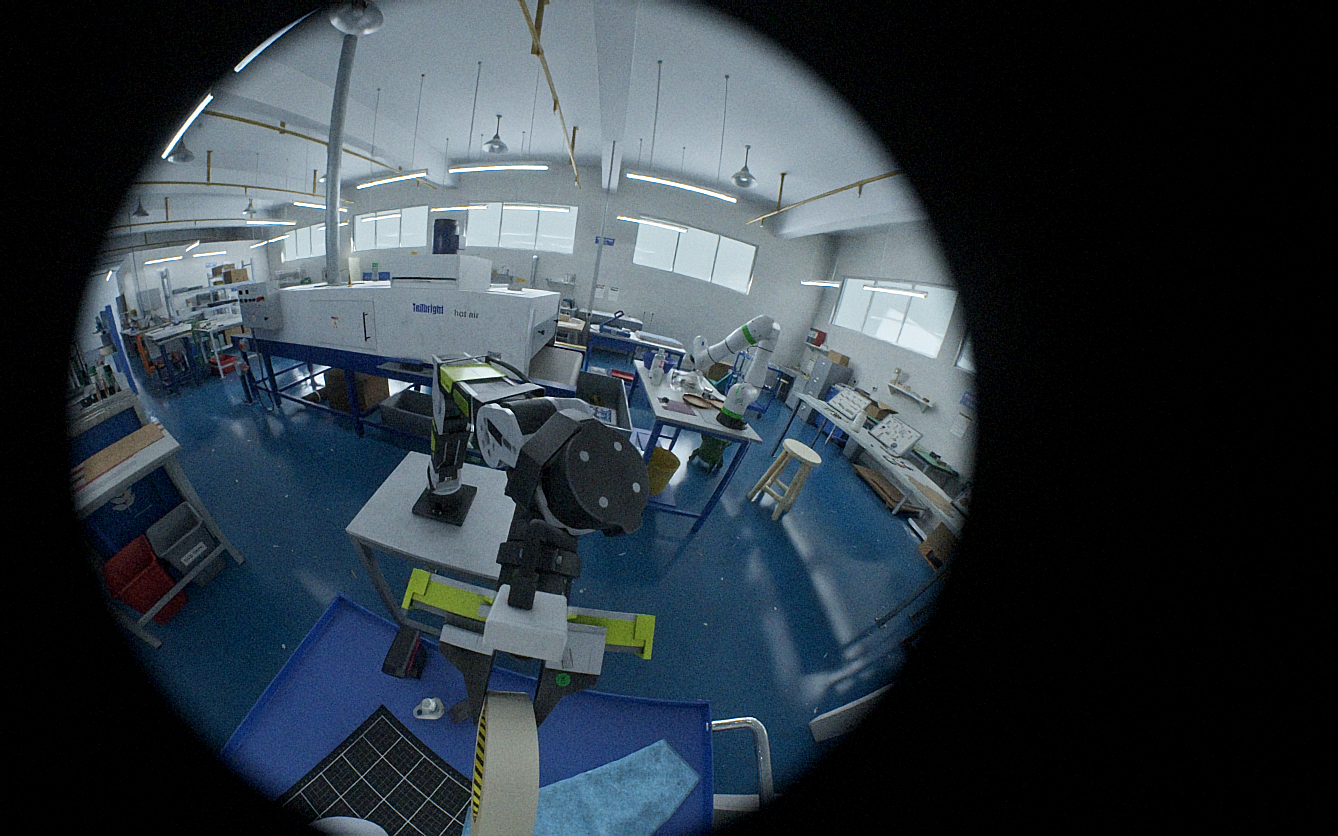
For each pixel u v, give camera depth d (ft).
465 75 6.465
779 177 8.461
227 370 10.717
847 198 6.162
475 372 1.141
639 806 0.615
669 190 14.124
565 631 0.331
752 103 4.742
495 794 0.243
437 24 3.726
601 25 2.809
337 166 5.952
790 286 14.116
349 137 8.153
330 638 1.306
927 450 5.341
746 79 3.829
